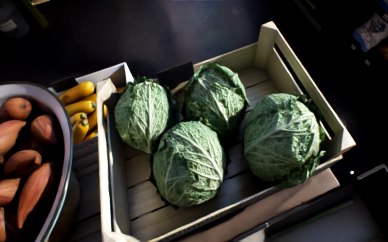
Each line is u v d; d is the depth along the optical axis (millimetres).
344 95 1380
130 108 382
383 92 1368
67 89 811
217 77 407
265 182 396
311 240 377
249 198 345
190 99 413
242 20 1797
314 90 388
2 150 337
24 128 372
